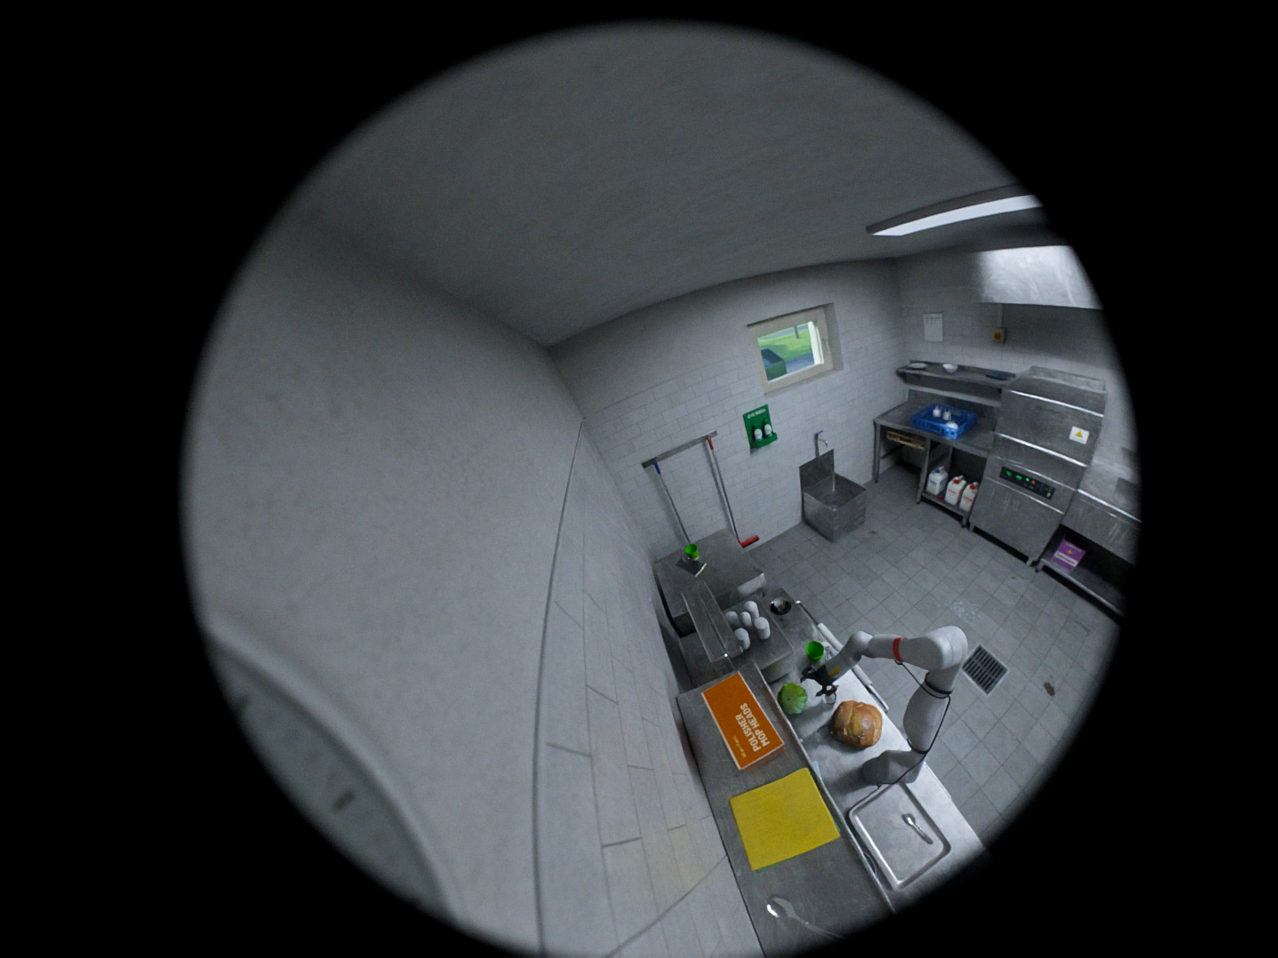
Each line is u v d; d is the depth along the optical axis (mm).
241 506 55
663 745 428
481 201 213
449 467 263
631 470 2086
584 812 169
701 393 1947
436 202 173
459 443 299
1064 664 599
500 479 374
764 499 2561
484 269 382
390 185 114
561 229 374
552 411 944
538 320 896
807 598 2095
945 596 1488
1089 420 553
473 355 427
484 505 306
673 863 198
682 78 112
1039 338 884
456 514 246
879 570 1973
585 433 1609
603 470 1669
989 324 1234
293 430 93
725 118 181
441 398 287
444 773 98
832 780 586
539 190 244
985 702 826
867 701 752
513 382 617
